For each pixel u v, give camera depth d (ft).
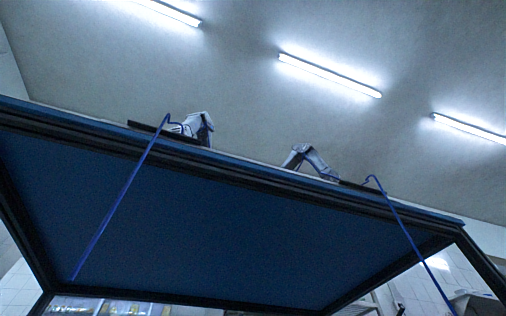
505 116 9.401
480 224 13.712
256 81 8.207
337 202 2.201
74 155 1.918
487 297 8.183
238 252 3.005
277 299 4.103
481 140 10.137
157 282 3.542
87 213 2.415
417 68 8.047
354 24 7.127
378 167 11.038
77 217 2.454
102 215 2.443
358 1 6.760
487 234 13.135
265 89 8.407
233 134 9.645
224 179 1.979
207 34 7.206
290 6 6.786
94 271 3.251
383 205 2.435
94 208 2.366
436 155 10.629
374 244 2.946
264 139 9.844
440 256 10.289
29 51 7.490
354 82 8.220
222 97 8.570
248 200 2.336
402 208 2.475
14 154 1.901
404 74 8.167
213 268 3.283
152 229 2.630
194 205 2.369
